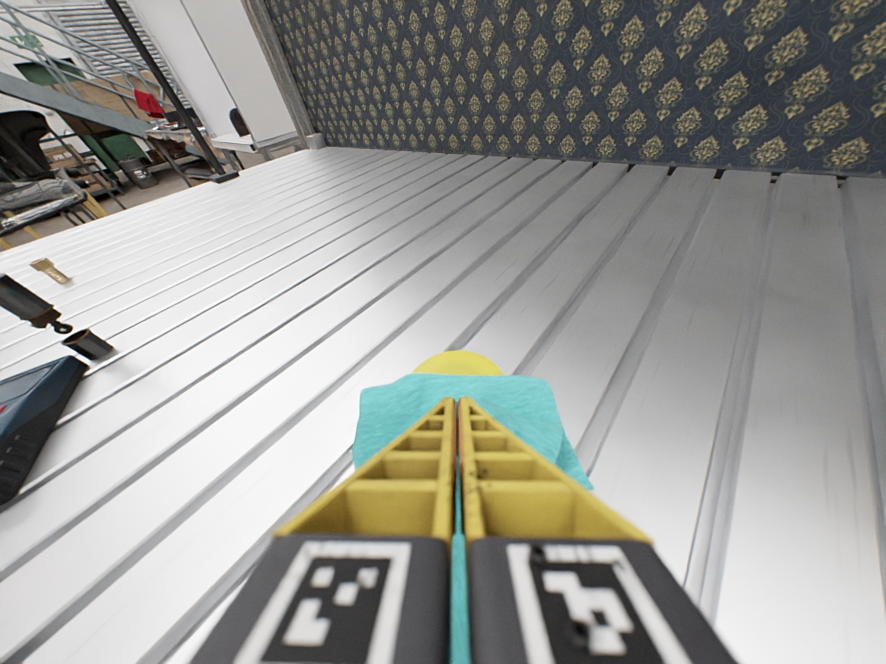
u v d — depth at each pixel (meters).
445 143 0.607
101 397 0.231
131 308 0.327
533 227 0.328
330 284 0.303
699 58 0.325
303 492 0.154
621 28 0.349
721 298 0.210
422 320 0.240
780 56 0.291
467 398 0.119
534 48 0.415
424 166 0.572
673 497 0.129
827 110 0.293
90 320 0.321
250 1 0.673
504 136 0.519
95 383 0.243
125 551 0.146
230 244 0.429
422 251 0.325
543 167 0.468
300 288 0.305
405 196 0.463
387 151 0.716
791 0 0.270
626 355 0.201
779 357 0.171
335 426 0.180
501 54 0.445
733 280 0.222
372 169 0.616
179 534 0.148
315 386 0.206
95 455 0.190
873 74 0.266
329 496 0.060
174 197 0.693
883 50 0.257
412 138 0.655
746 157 0.348
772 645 0.097
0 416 0.193
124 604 0.130
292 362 0.234
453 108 0.549
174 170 6.042
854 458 0.130
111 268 0.423
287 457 0.170
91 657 0.119
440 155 0.615
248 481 0.163
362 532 0.064
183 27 1.783
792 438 0.139
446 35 0.479
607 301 0.225
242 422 0.193
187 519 0.162
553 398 0.162
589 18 0.361
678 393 0.164
